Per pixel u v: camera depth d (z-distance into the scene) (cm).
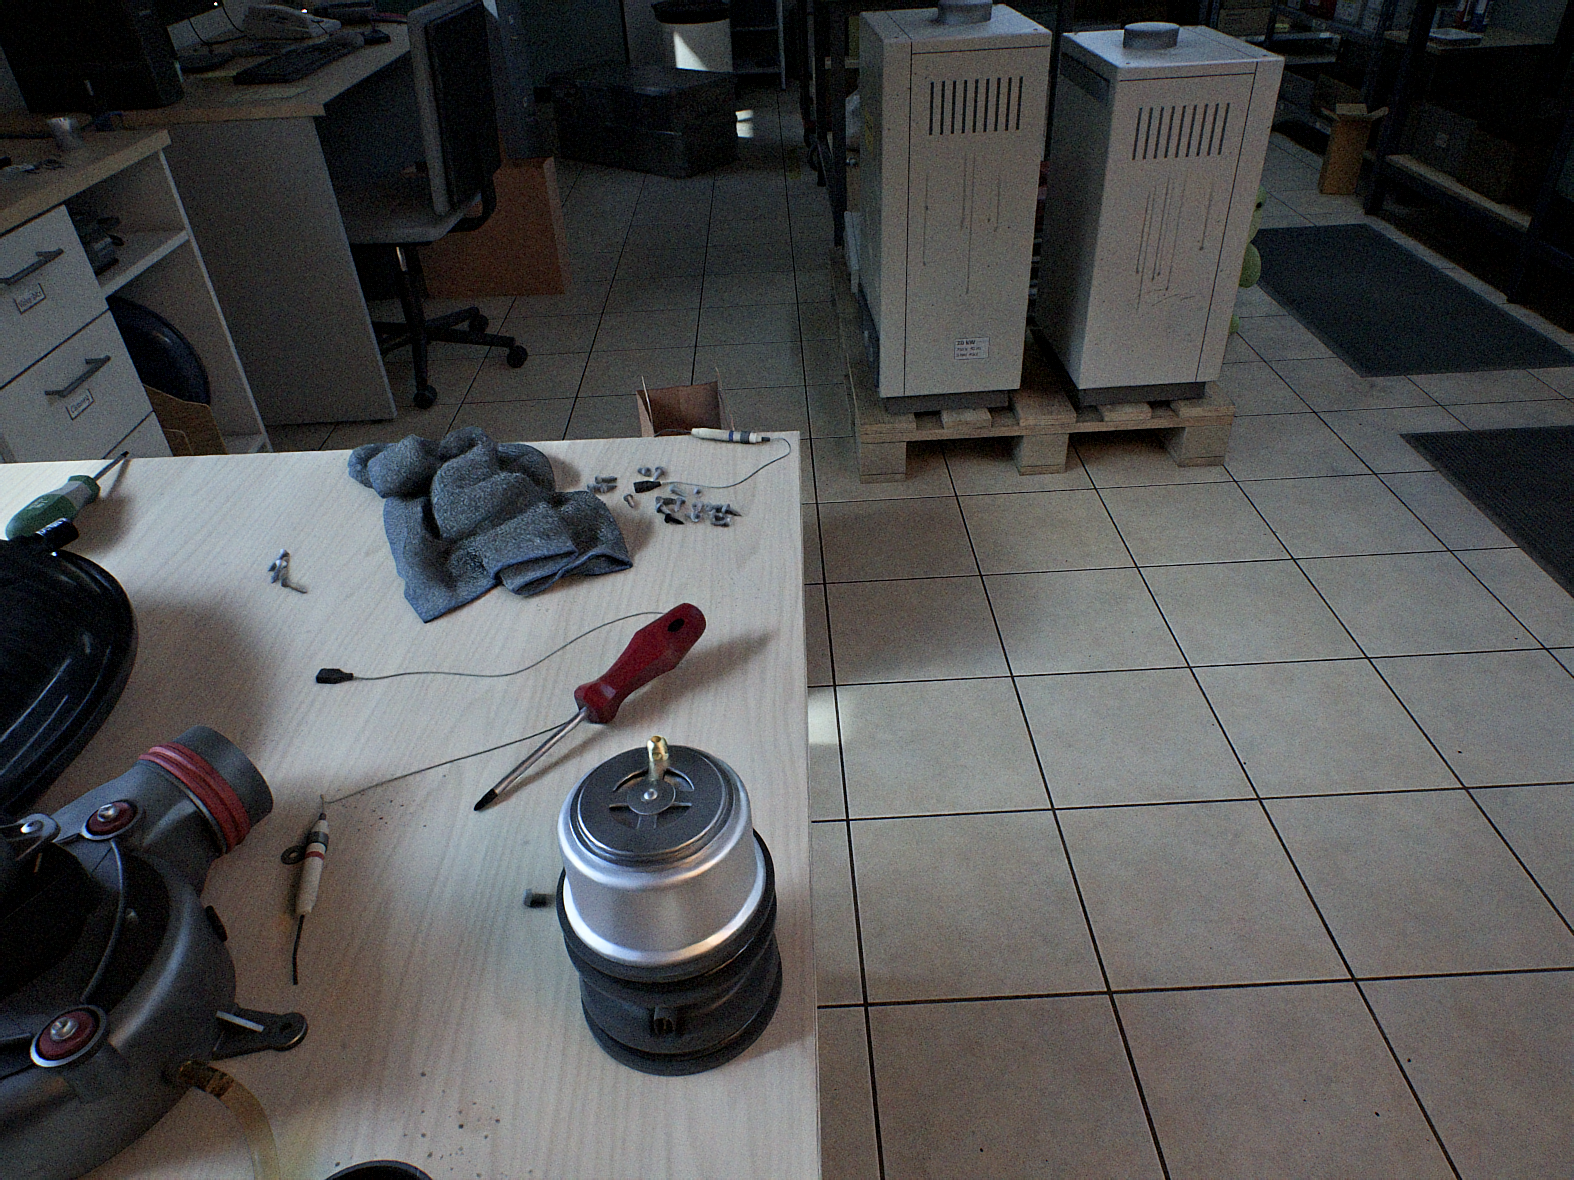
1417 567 198.4
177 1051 43.1
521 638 69.2
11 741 53.7
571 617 70.8
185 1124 43.4
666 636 63.2
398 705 64.3
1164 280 210.4
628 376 285.5
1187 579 198.6
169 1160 42.3
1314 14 433.1
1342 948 133.1
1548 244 285.0
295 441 262.5
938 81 188.9
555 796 57.5
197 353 228.2
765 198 419.7
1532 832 146.6
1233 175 199.1
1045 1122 117.0
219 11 329.3
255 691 66.0
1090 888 142.2
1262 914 137.7
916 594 198.5
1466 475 224.1
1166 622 188.5
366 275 337.5
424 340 284.8
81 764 61.3
